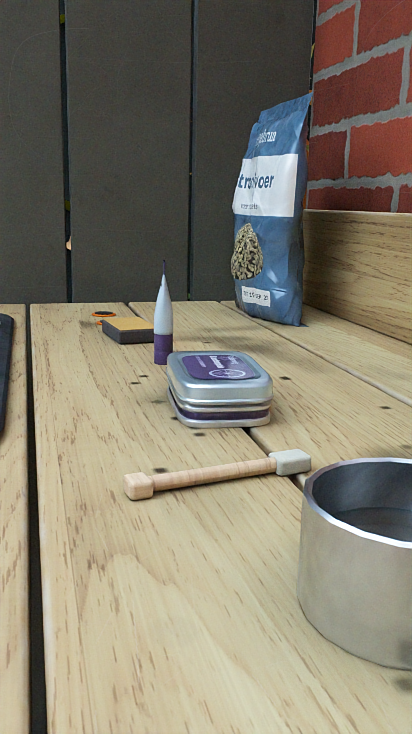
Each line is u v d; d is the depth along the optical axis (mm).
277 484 290
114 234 815
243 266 702
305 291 801
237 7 789
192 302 805
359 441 345
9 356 491
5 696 164
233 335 611
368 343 588
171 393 402
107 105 779
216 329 638
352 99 733
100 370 476
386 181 671
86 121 778
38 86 757
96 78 770
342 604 180
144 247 828
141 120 792
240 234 715
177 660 178
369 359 528
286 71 820
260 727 156
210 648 183
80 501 270
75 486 283
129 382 446
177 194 823
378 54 676
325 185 807
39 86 757
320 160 818
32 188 780
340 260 708
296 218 644
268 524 254
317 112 821
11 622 192
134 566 223
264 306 681
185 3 774
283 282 665
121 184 804
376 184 690
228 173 832
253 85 814
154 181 812
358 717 159
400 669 176
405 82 631
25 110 759
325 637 188
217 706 162
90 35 758
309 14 811
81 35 756
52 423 362
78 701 162
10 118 758
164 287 479
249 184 707
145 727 155
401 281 594
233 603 203
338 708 162
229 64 802
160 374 469
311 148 842
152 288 842
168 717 158
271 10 799
